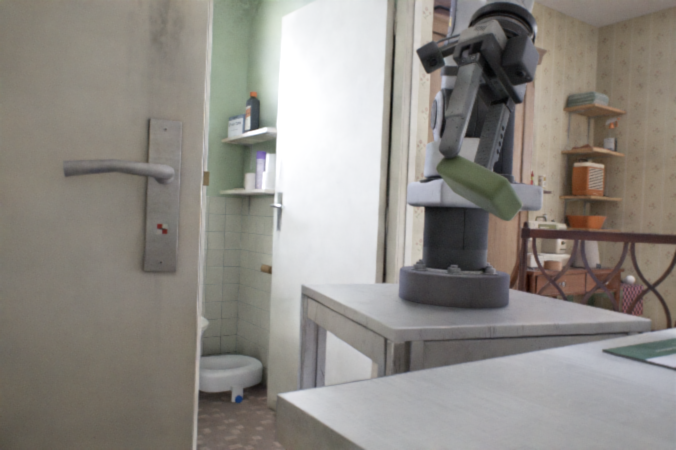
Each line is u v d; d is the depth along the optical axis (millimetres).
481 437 314
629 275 3931
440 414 349
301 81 2624
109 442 685
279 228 2742
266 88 3247
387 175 2275
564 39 3944
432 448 296
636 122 3918
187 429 724
